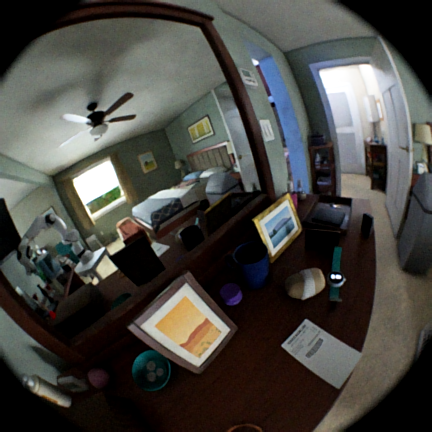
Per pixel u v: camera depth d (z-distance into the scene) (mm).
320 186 1557
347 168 2415
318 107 1366
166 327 181
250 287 333
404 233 577
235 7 349
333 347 135
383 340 272
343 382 67
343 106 1739
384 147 1104
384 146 1091
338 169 1631
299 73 1211
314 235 338
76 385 97
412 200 451
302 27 469
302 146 1338
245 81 491
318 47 723
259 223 375
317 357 137
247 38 616
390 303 423
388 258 697
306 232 352
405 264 473
